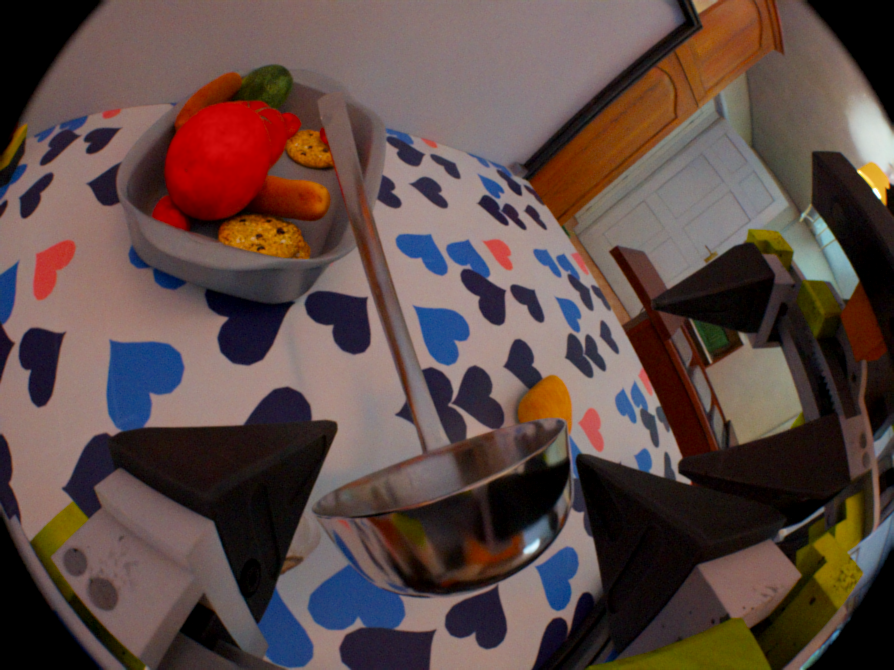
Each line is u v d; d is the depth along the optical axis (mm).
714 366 3289
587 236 3136
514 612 245
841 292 1865
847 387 60
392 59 407
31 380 87
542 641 237
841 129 548
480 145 678
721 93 1557
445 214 496
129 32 106
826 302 75
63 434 102
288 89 305
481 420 343
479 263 481
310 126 384
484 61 467
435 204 494
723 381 3205
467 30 393
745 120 1955
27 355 88
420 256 413
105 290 166
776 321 109
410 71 442
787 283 95
